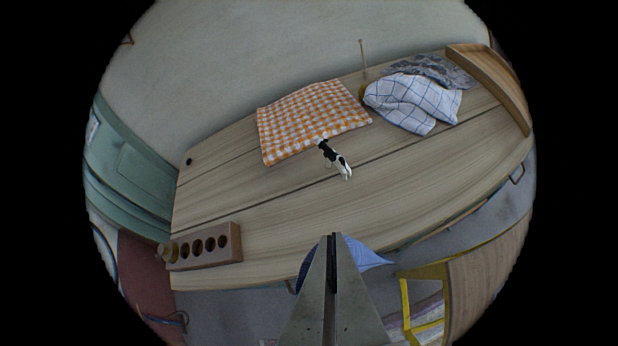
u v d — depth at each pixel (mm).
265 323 850
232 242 281
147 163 1201
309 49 414
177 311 938
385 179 289
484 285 156
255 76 439
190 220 371
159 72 335
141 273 885
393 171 291
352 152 335
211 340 813
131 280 736
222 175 411
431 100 291
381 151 317
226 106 483
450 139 283
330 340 52
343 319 51
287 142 363
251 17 317
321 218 289
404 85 307
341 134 365
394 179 284
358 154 329
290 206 316
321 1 318
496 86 263
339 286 66
